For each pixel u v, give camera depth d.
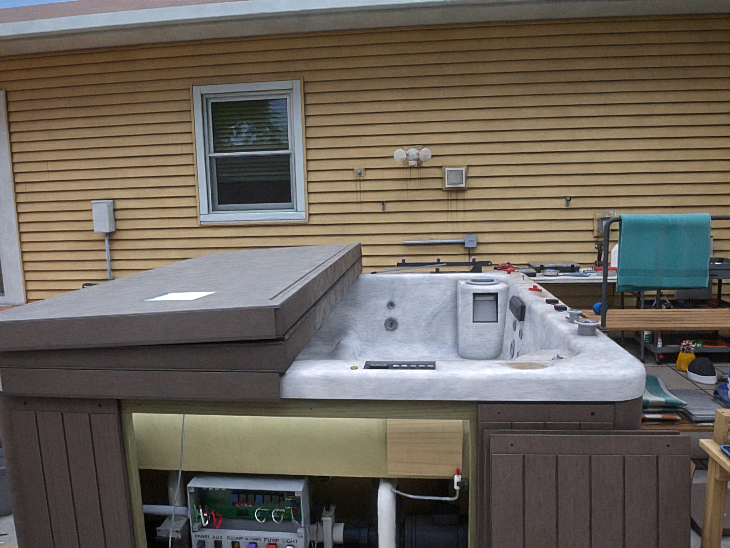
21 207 5.428
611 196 4.822
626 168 4.765
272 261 2.826
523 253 4.976
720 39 4.525
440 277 3.485
